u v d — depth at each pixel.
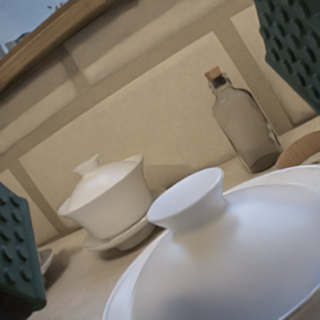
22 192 0.578
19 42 0.556
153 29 0.439
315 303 0.092
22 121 0.529
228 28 0.421
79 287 0.357
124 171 0.367
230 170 0.422
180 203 0.125
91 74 0.478
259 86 0.435
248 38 0.416
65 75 0.489
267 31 0.072
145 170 0.507
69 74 0.489
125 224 0.361
